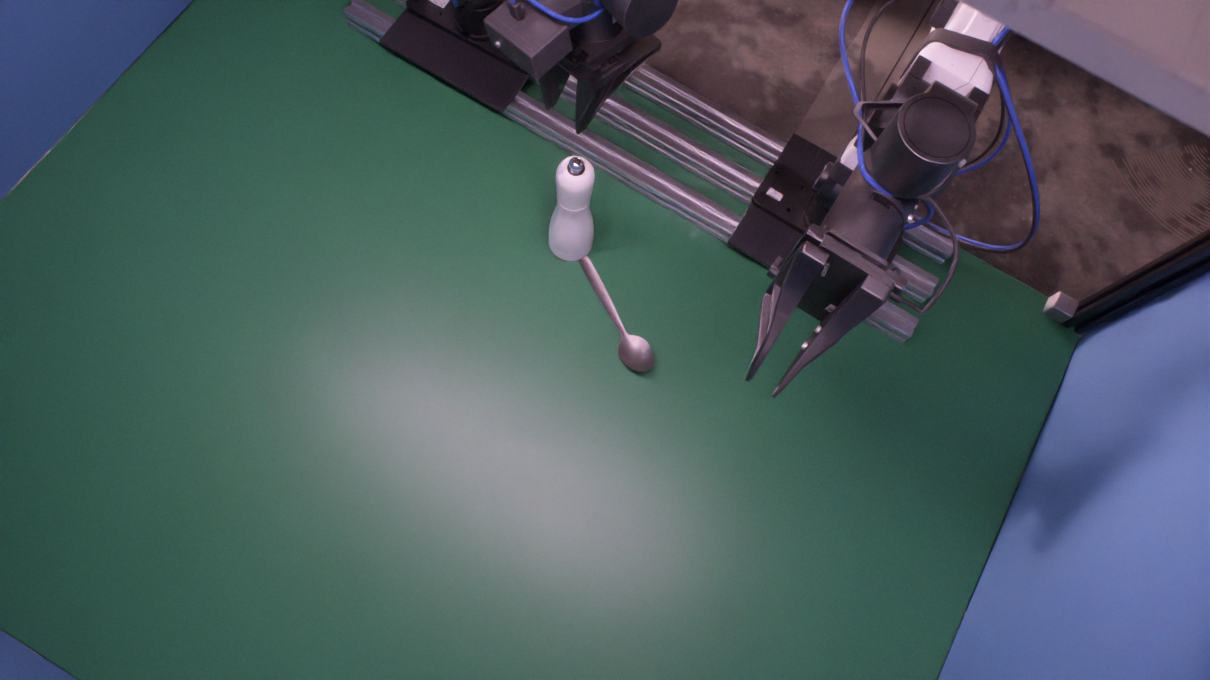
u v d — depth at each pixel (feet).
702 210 3.650
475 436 3.362
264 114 3.691
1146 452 2.800
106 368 3.299
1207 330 2.862
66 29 3.303
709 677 3.178
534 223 3.663
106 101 3.636
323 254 3.526
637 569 3.270
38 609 3.023
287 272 3.488
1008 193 7.298
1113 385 3.247
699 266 3.680
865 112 2.164
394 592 3.158
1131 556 2.573
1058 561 2.929
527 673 3.120
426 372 3.420
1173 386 2.866
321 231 3.556
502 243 3.621
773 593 3.294
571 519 3.302
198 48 3.756
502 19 2.474
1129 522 2.676
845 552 3.370
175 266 3.448
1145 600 2.405
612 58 2.702
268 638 3.068
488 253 3.601
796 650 3.239
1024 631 2.886
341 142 3.688
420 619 3.139
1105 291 3.531
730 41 7.485
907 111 1.928
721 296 3.648
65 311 3.349
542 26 2.447
